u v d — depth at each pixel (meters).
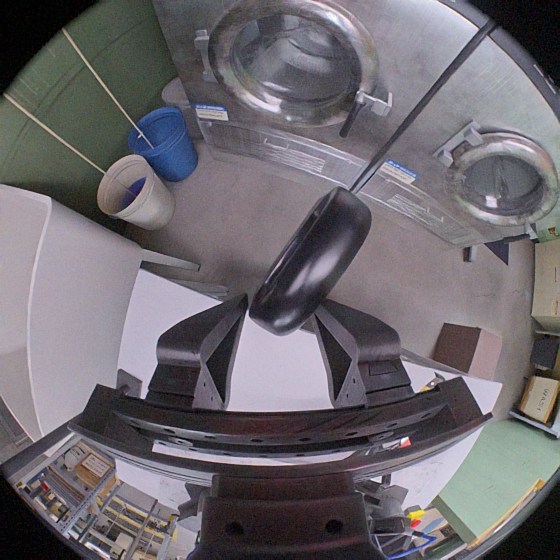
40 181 0.359
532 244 1.282
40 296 0.190
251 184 1.084
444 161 0.478
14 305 0.313
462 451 0.371
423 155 0.542
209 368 0.101
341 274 0.110
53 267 0.212
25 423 0.158
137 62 0.440
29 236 0.343
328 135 0.651
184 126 0.759
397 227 1.131
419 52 0.202
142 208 0.770
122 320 0.490
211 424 0.053
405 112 0.412
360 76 0.327
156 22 0.305
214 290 0.773
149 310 0.335
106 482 0.661
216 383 0.098
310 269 0.105
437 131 0.414
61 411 0.232
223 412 0.059
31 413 0.200
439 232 0.954
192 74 0.443
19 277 0.328
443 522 0.471
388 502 0.302
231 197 1.074
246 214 1.077
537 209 0.338
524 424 0.957
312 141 0.715
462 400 0.051
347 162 0.742
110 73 0.364
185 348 0.069
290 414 0.060
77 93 0.293
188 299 0.341
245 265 1.068
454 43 0.121
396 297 1.115
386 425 0.053
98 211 0.766
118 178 0.762
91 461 0.757
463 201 0.593
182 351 0.069
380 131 0.534
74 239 0.248
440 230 0.930
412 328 1.117
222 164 1.077
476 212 0.598
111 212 0.747
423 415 0.054
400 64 0.265
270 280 0.165
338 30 0.210
